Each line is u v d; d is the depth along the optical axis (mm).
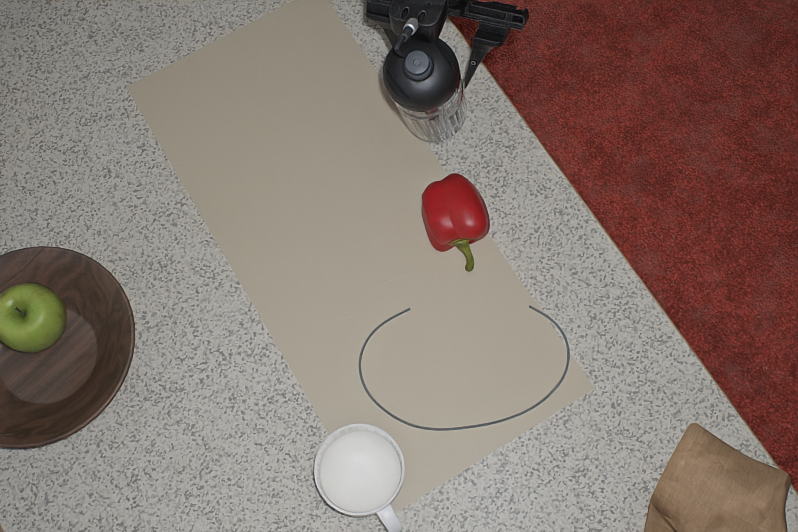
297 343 1076
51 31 1214
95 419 1051
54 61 1200
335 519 1013
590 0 2082
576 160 1958
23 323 1004
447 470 1028
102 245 1118
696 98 2000
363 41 1203
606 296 1089
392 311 1087
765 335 1832
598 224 1118
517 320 1081
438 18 857
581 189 1937
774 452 1759
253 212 1129
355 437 1016
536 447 1035
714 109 1992
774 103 1994
